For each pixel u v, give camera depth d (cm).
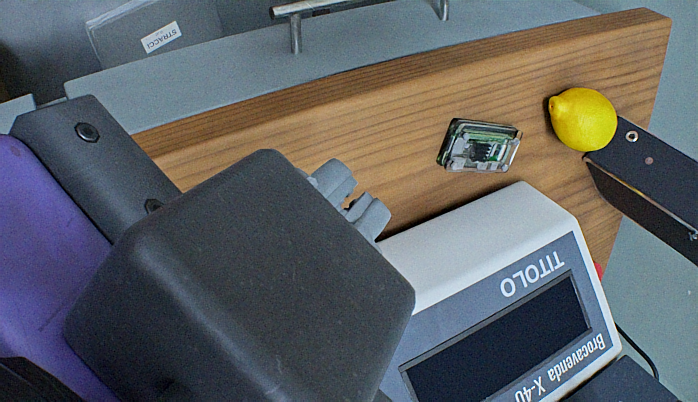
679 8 58.2
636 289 77.6
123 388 6.3
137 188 9.2
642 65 53.2
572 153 53.4
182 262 5.7
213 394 5.8
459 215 44.2
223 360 5.6
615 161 51.8
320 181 15.8
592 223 63.2
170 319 5.7
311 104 35.9
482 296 39.2
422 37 45.9
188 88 39.0
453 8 52.1
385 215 17.1
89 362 6.3
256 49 44.2
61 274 7.0
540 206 45.0
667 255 71.1
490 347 38.6
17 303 6.3
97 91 39.3
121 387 6.3
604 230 66.1
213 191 6.9
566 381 40.5
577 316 42.0
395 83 38.2
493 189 49.1
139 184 9.3
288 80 39.6
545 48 44.0
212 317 5.6
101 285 5.9
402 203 43.7
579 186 57.3
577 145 46.0
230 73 40.7
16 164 7.6
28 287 6.5
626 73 52.1
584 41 46.1
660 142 50.1
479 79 41.5
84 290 6.1
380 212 16.9
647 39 51.5
